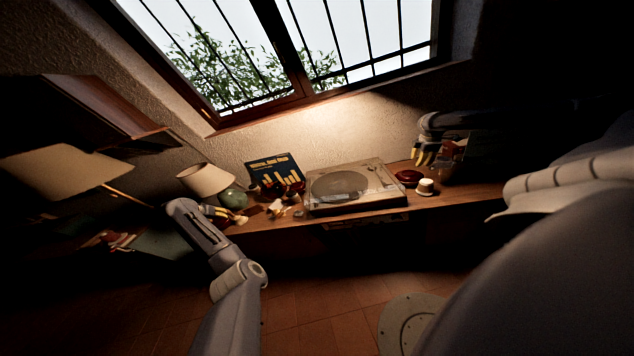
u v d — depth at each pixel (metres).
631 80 0.699
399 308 0.881
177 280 1.501
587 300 0.057
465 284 0.096
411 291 0.958
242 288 0.324
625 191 0.083
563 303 0.058
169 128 0.878
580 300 0.058
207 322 0.256
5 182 1.211
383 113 0.811
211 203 1.396
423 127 0.535
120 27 0.686
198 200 1.365
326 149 0.974
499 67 0.667
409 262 1.092
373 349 0.807
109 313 1.404
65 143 0.745
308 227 0.847
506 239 0.169
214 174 0.846
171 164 1.069
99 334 1.268
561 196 0.132
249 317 0.263
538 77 0.692
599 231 0.072
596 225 0.075
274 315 1.049
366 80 0.825
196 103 0.914
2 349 1.396
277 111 0.945
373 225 0.824
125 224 1.245
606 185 0.122
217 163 1.060
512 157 0.639
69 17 0.570
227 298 0.297
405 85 0.718
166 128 0.862
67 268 1.399
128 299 1.473
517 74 0.685
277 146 0.960
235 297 0.299
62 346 1.269
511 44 0.614
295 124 0.857
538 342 0.053
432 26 0.708
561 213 0.084
